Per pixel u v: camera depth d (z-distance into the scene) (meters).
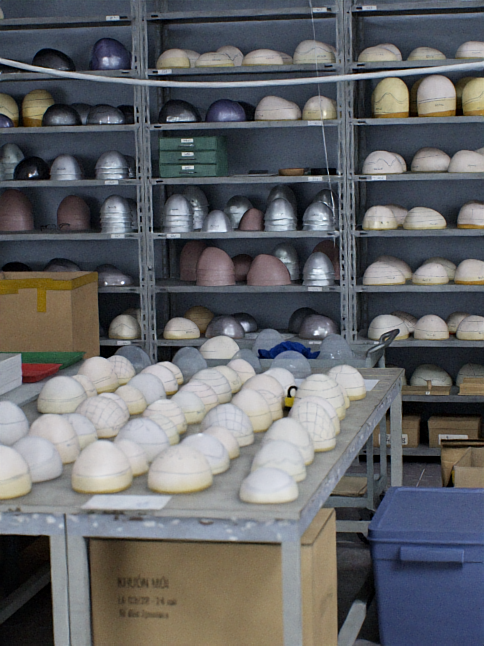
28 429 5.105
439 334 8.087
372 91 8.526
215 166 8.198
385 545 5.317
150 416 5.055
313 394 5.317
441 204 8.525
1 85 8.935
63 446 4.768
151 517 4.221
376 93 8.036
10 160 8.710
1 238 8.462
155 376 5.817
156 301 8.907
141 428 4.773
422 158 8.244
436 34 8.423
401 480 6.460
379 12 8.360
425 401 8.671
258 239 8.748
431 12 8.307
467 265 8.032
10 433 5.026
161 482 4.371
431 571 5.306
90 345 8.208
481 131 8.437
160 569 4.455
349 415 5.452
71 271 8.508
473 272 8.011
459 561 5.241
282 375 5.820
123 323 8.426
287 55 8.361
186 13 8.117
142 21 8.165
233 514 4.162
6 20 8.311
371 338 8.155
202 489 4.395
